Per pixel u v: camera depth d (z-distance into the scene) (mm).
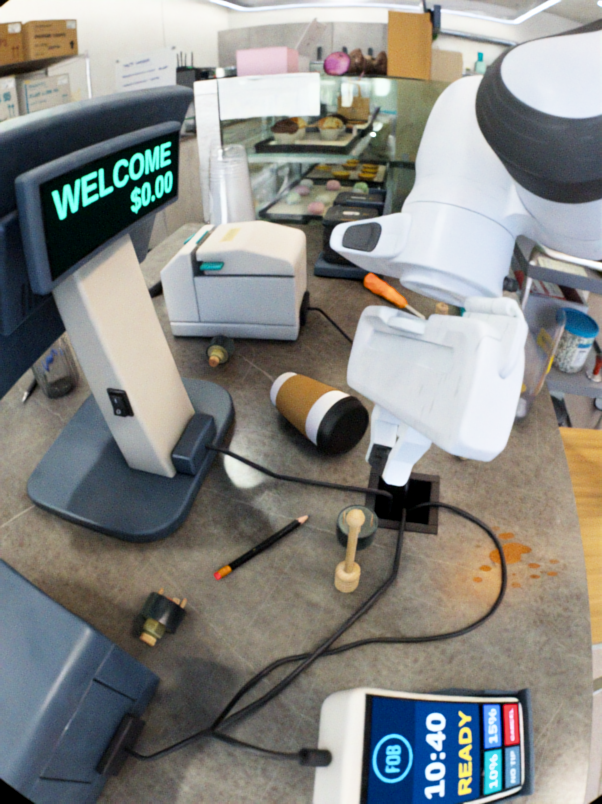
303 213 1139
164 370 405
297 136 1107
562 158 154
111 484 410
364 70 1160
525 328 211
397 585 354
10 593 192
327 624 328
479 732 182
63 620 194
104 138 278
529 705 216
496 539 378
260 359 605
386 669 294
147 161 288
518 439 483
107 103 255
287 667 298
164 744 237
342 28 4047
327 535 396
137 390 364
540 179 173
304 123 1084
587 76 127
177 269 570
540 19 3495
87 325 311
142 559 370
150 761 207
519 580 346
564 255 887
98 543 380
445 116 260
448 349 251
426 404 256
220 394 516
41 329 340
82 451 444
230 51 4468
